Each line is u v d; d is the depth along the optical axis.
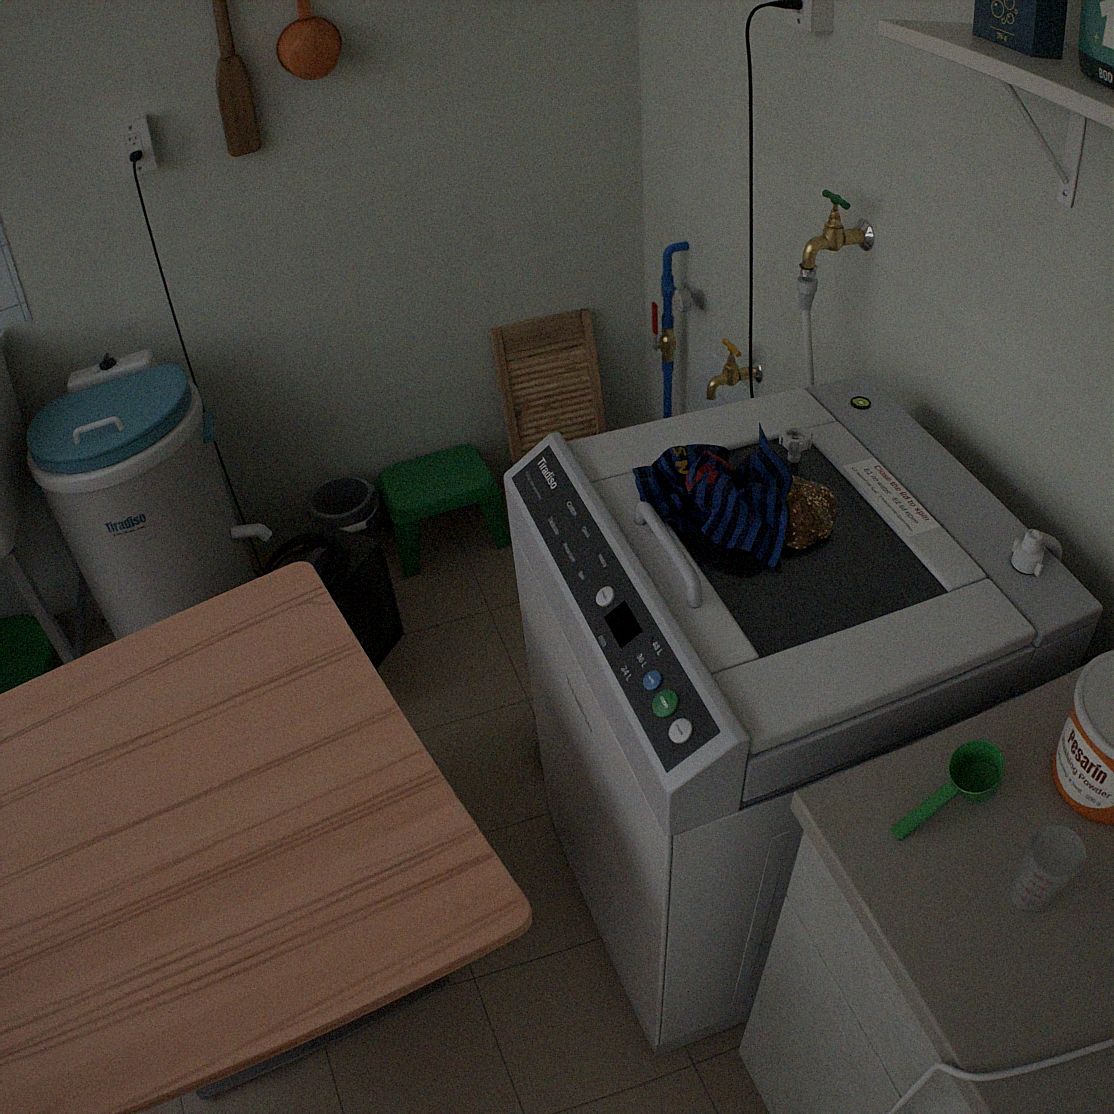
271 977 0.895
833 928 0.872
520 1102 1.414
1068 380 1.075
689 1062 1.457
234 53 1.633
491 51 1.856
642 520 1.113
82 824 1.036
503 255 2.200
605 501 1.155
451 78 1.868
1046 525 1.196
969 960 0.709
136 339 1.984
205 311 2.011
